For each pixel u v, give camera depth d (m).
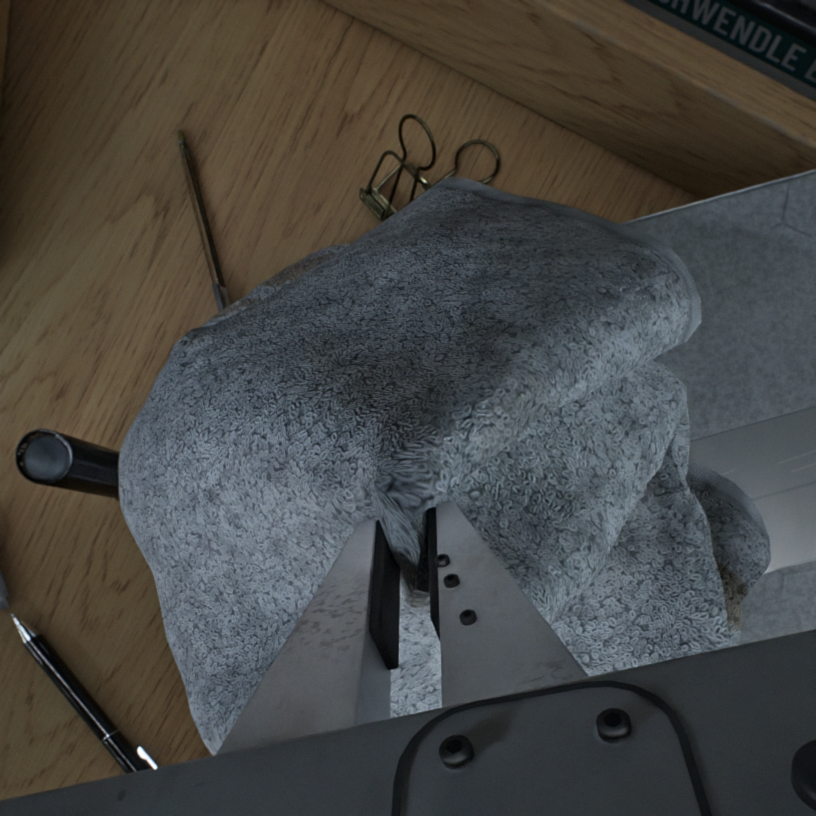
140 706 0.368
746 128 0.308
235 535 0.189
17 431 0.367
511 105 0.368
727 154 0.328
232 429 0.177
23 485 0.367
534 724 0.064
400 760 0.064
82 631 0.368
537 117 0.368
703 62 0.299
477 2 0.314
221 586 0.203
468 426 0.143
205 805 0.065
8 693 0.368
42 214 0.366
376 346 0.175
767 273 0.230
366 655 0.112
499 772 0.061
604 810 0.056
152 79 0.366
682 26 0.387
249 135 0.366
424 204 0.258
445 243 0.208
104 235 0.366
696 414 0.230
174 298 0.367
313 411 0.157
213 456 0.183
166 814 0.065
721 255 0.230
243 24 0.366
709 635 0.194
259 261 0.367
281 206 0.367
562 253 0.197
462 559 0.124
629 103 0.328
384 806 0.061
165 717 0.369
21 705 0.368
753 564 0.206
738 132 0.312
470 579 0.119
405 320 0.183
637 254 0.200
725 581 0.203
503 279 0.186
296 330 0.197
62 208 0.366
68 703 0.368
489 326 0.169
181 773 0.069
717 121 0.312
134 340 0.367
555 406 0.164
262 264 0.367
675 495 0.206
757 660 0.064
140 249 0.366
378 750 0.066
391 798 0.061
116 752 0.359
